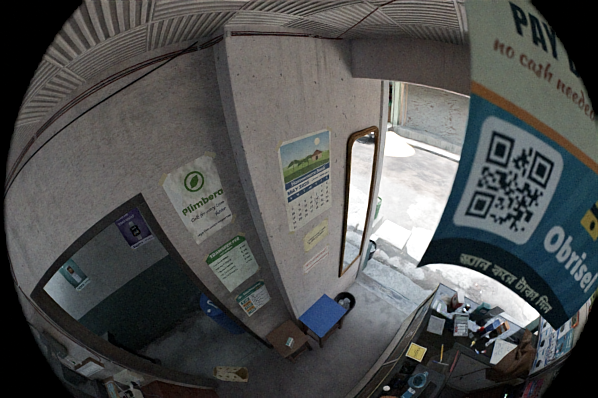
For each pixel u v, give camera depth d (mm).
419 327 935
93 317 782
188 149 502
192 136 494
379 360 1304
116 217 376
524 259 88
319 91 658
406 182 4575
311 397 1175
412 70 542
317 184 887
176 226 561
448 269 2409
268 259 974
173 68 348
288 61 506
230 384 1254
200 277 710
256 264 947
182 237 592
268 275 1063
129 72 253
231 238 768
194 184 562
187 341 1606
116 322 1040
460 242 137
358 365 1417
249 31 362
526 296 83
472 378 634
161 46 279
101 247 895
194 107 457
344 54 652
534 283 75
